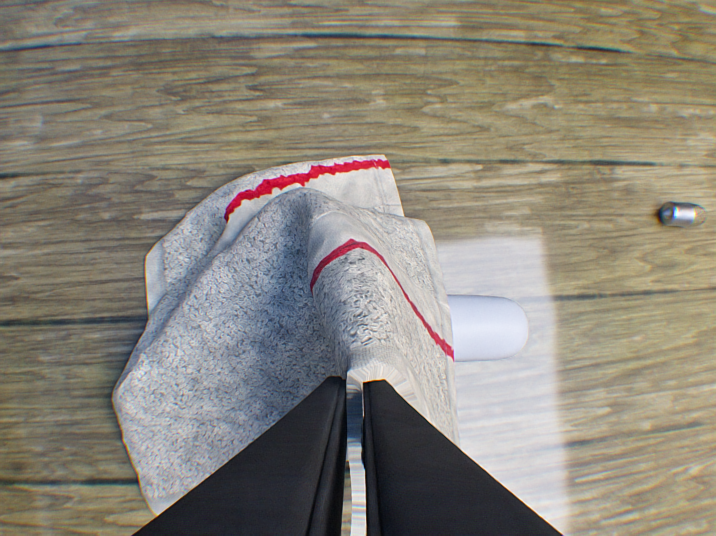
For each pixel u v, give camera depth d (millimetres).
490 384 283
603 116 323
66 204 275
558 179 310
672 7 350
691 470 287
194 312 222
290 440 69
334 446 69
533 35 328
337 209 193
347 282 149
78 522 246
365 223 223
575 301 297
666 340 300
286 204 217
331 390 105
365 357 118
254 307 220
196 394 231
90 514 248
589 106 323
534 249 300
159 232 278
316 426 76
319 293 157
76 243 272
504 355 272
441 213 298
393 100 308
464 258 294
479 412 279
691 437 290
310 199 201
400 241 254
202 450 246
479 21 325
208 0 307
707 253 314
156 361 221
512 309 272
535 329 291
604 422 286
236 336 222
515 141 312
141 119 289
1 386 254
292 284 221
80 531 246
